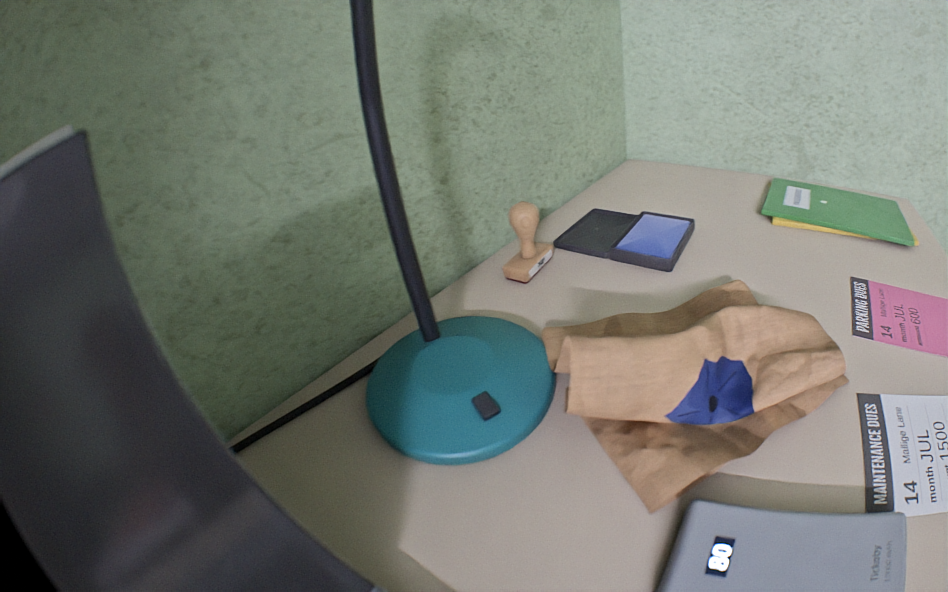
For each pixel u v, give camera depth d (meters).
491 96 0.426
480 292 0.380
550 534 0.157
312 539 0.097
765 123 0.619
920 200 0.477
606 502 0.172
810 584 0.087
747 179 0.618
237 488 0.081
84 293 0.052
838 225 0.402
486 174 0.442
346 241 0.299
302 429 0.217
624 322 0.301
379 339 0.317
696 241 0.436
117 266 0.064
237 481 0.082
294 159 0.248
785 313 0.232
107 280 0.060
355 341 0.316
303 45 0.234
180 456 0.068
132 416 0.057
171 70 0.151
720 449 0.179
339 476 0.185
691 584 0.109
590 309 0.341
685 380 0.201
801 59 0.537
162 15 0.133
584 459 0.201
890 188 0.512
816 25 0.496
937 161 0.435
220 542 0.065
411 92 0.332
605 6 0.631
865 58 0.465
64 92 0.082
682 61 0.663
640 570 0.131
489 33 0.403
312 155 0.261
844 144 0.543
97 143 0.113
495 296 0.372
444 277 0.407
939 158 0.430
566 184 0.603
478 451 0.199
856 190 0.533
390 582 0.124
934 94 0.402
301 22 0.227
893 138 0.481
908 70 0.421
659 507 0.163
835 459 0.158
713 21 0.599
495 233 0.472
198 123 0.178
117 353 0.059
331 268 0.289
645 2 0.652
